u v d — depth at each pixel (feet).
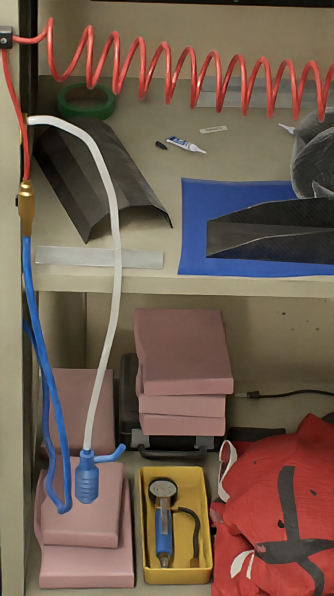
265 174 9.686
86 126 9.656
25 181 8.420
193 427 10.952
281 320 12.549
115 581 10.243
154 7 11.079
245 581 10.250
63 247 8.937
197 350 10.966
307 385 11.864
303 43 11.241
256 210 9.207
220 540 10.468
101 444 11.115
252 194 9.507
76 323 12.543
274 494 10.475
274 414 11.608
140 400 10.834
